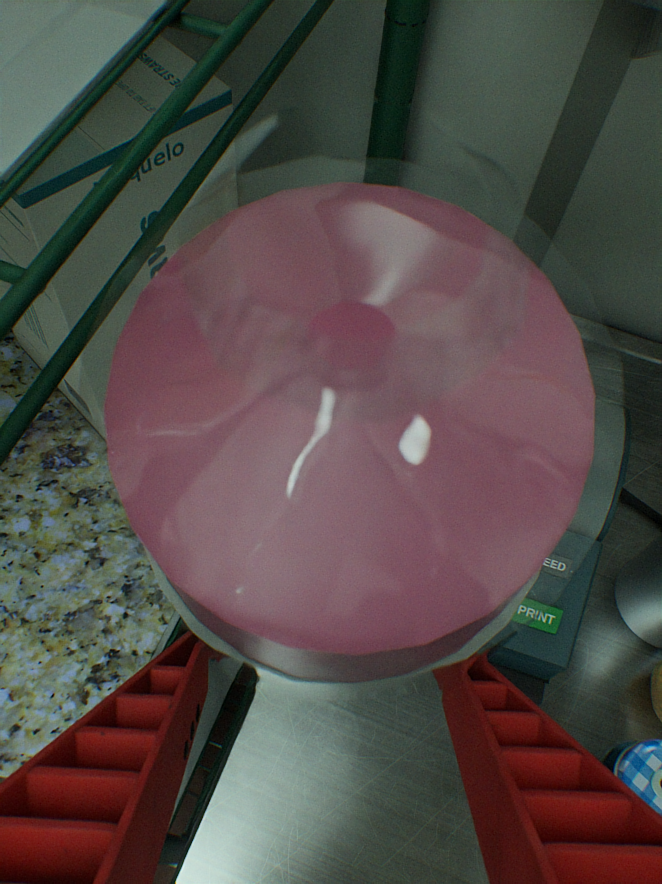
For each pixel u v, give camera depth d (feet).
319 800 1.579
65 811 0.394
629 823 0.393
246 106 0.795
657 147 1.485
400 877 1.514
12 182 0.580
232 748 1.621
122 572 1.665
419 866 1.527
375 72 1.581
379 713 1.678
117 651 1.575
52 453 1.806
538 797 0.392
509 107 1.533
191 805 4.188
